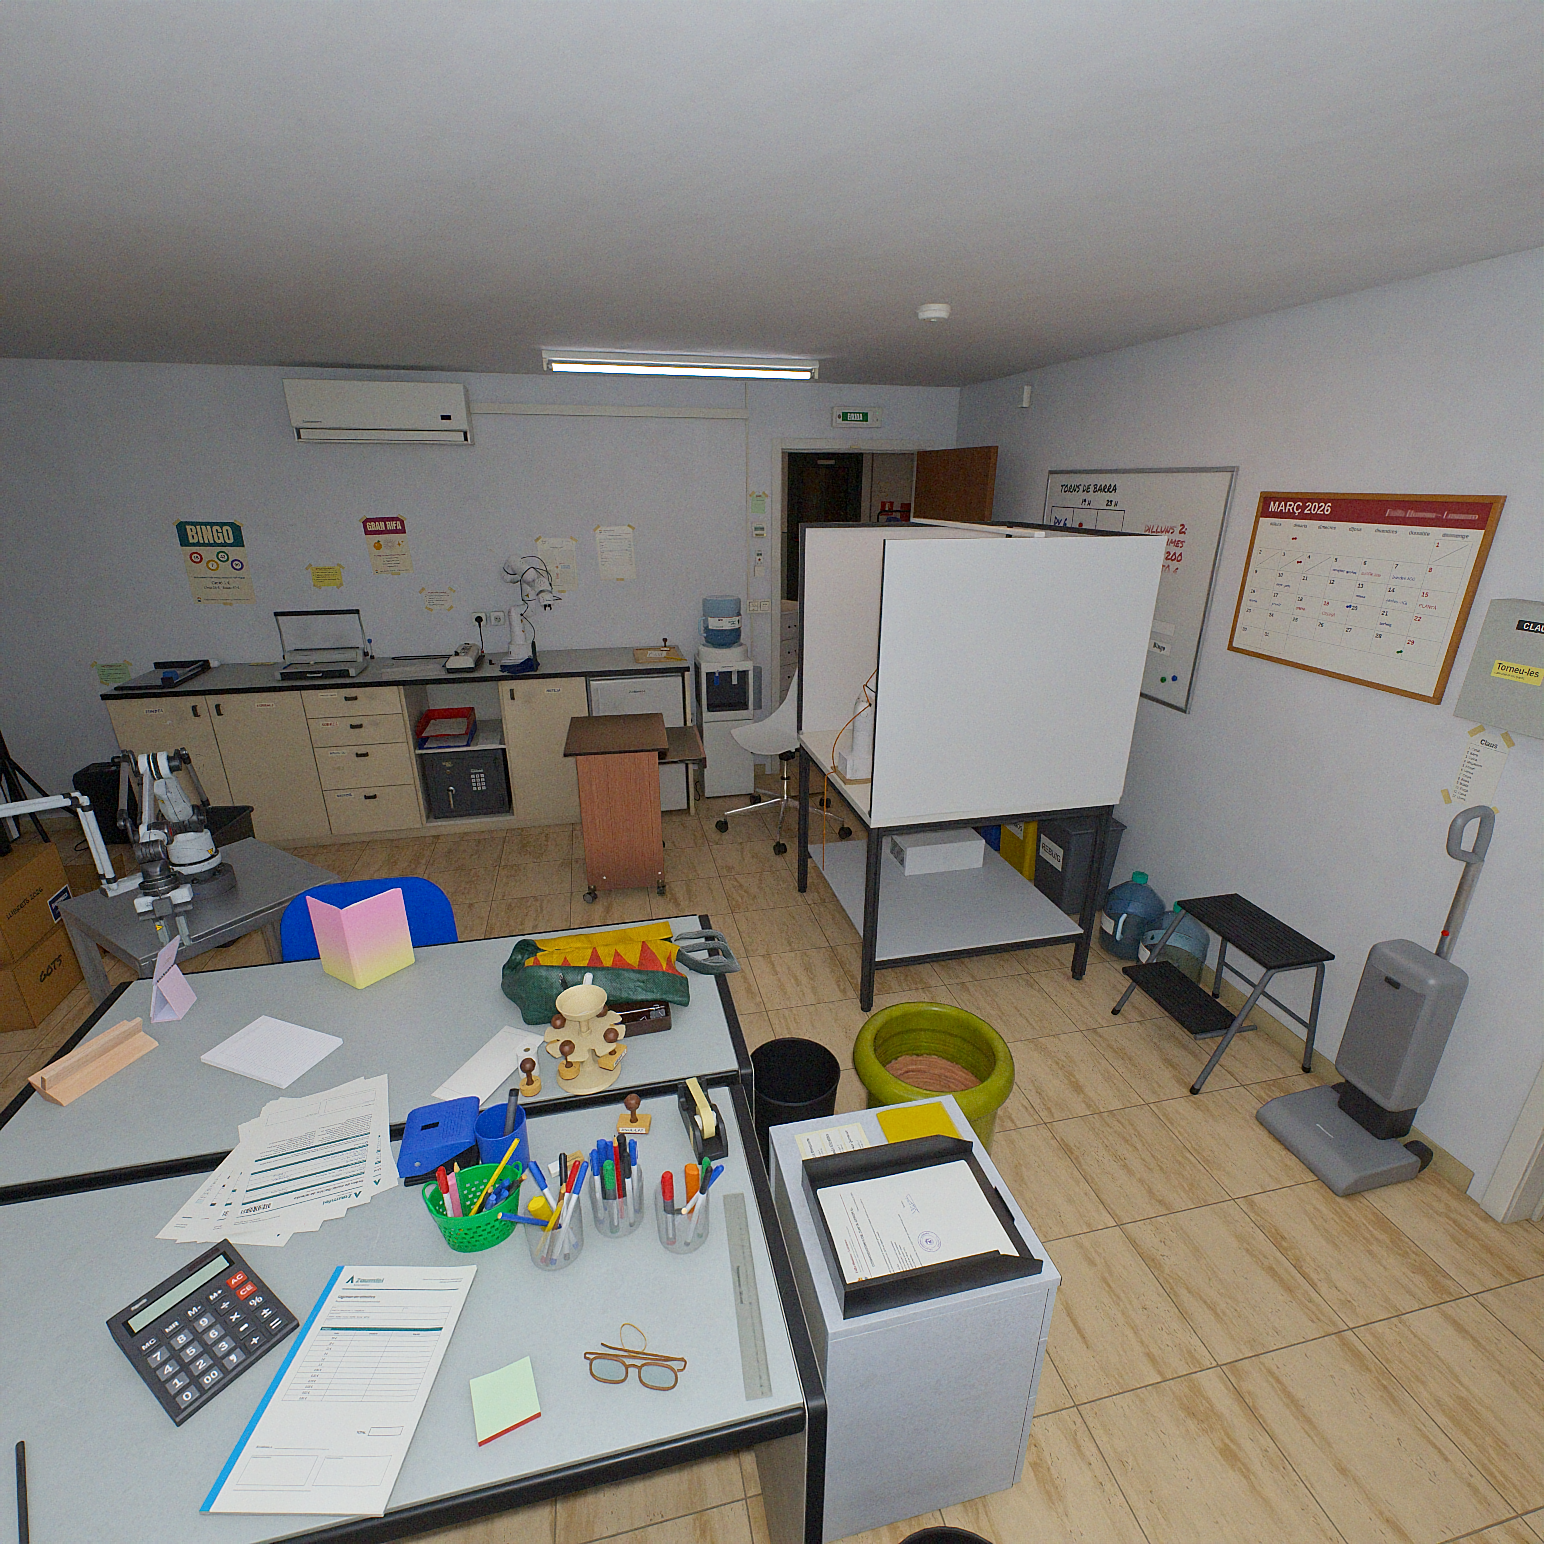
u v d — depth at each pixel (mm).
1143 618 2557
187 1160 1355
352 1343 1060
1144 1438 1608
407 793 4155
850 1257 1307
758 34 972
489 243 1837
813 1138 1552
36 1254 1188
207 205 1587
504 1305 1117
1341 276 2105
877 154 1328
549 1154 1367
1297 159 1343
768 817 4562
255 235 1782
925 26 953
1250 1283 1919
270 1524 882
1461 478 2036
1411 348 2132
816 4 910
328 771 4024
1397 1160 2167
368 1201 1273
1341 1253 1995
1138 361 3164
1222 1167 2243
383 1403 991
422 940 2103
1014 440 4109
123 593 4048
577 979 1659
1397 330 2165
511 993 1703
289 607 4244
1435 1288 1909
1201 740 2991
